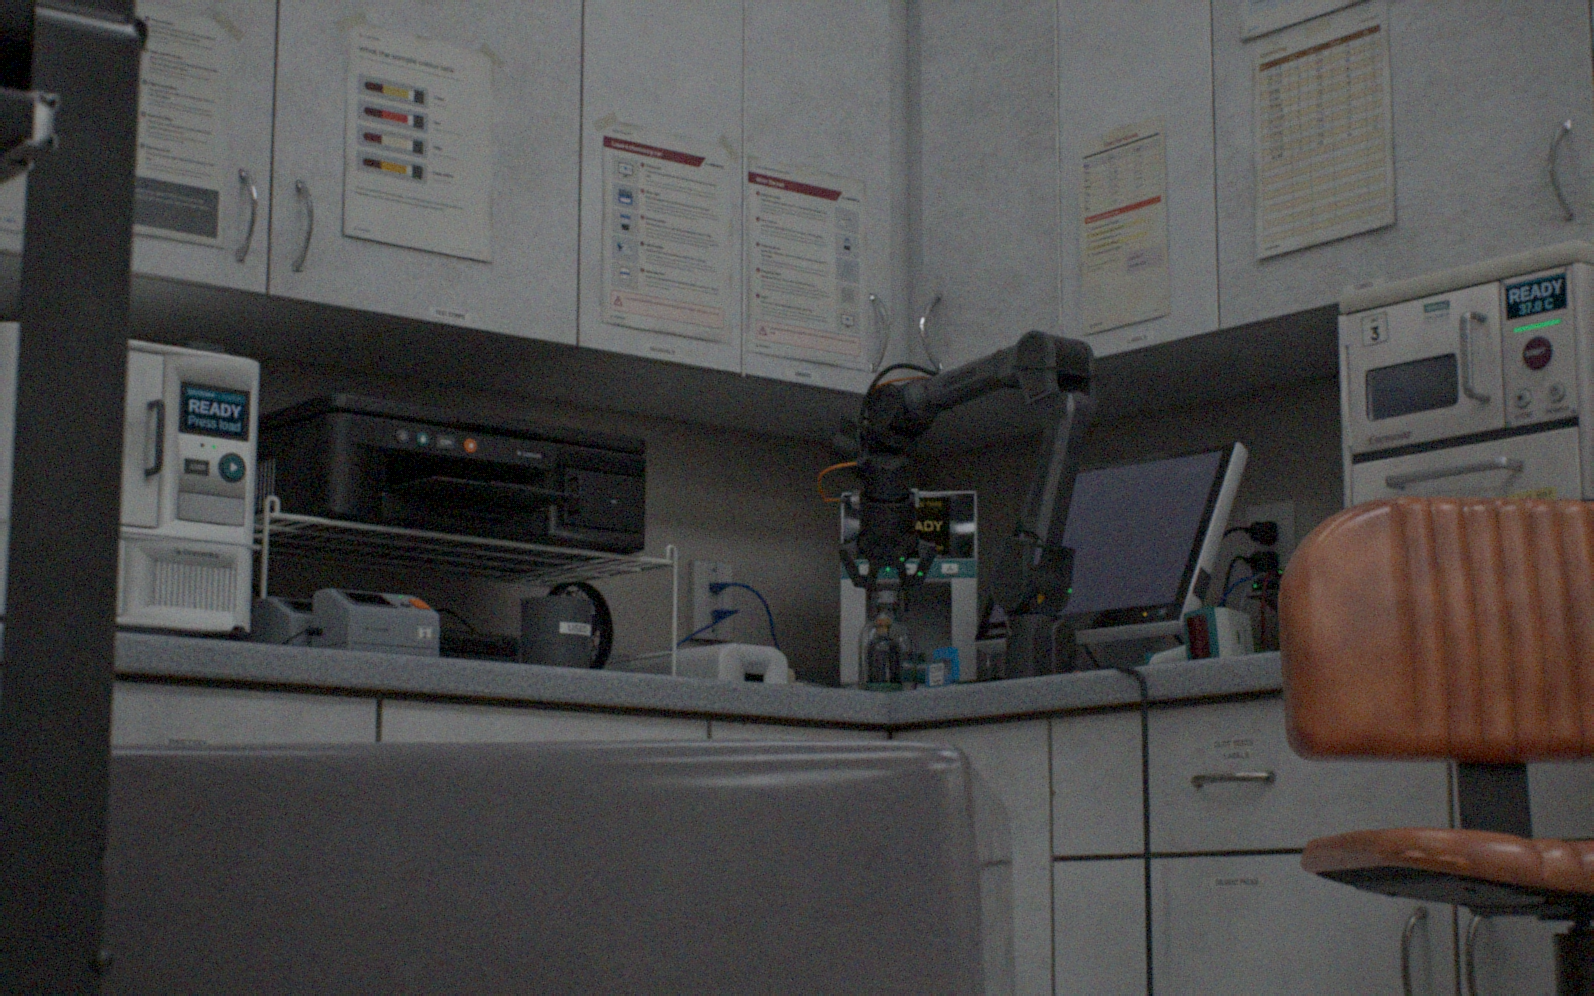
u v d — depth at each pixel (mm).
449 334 3468
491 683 3019
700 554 4030
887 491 3549
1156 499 3453
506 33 3530
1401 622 2386
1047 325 3685
